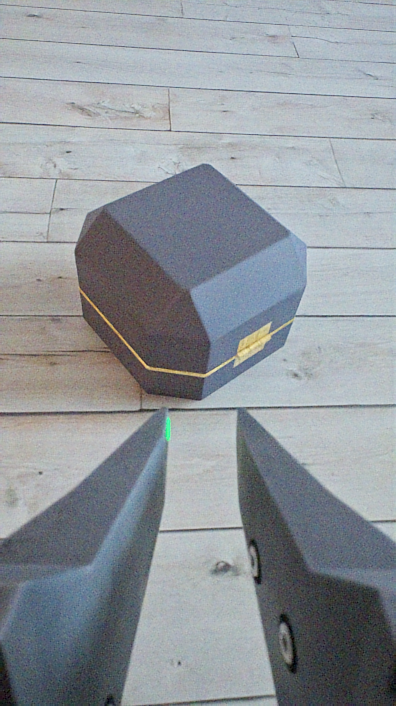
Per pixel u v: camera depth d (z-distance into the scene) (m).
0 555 0.073
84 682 0.071
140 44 0.364
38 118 0.306
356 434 0.210
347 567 0.071
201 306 0.175
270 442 0.107
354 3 0.433
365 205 0.290
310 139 0.320
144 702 0.154
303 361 0.227
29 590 0.052
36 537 0.076
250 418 0.118
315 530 0.079
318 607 0.068
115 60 0.349
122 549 0.085
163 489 0.115
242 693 0.157
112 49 0.357
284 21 0.403
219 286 0.178
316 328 0.238
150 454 0.101
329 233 0.274
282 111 0.334
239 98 0.338
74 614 0.065
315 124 0.330
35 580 0.053
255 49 0.375
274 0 0.422
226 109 0.330
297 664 0.079
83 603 0.068
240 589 0.173
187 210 0.194
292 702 0.083
